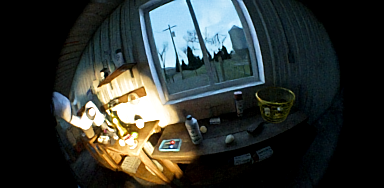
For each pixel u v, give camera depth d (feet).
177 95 2.933
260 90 2.175
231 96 2.504
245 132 1.794
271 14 1.483
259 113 2.199
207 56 2.464
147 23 2.104
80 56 2.012
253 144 1.456
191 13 1.992
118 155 3.878
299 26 1.293
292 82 2.223
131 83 2.608
